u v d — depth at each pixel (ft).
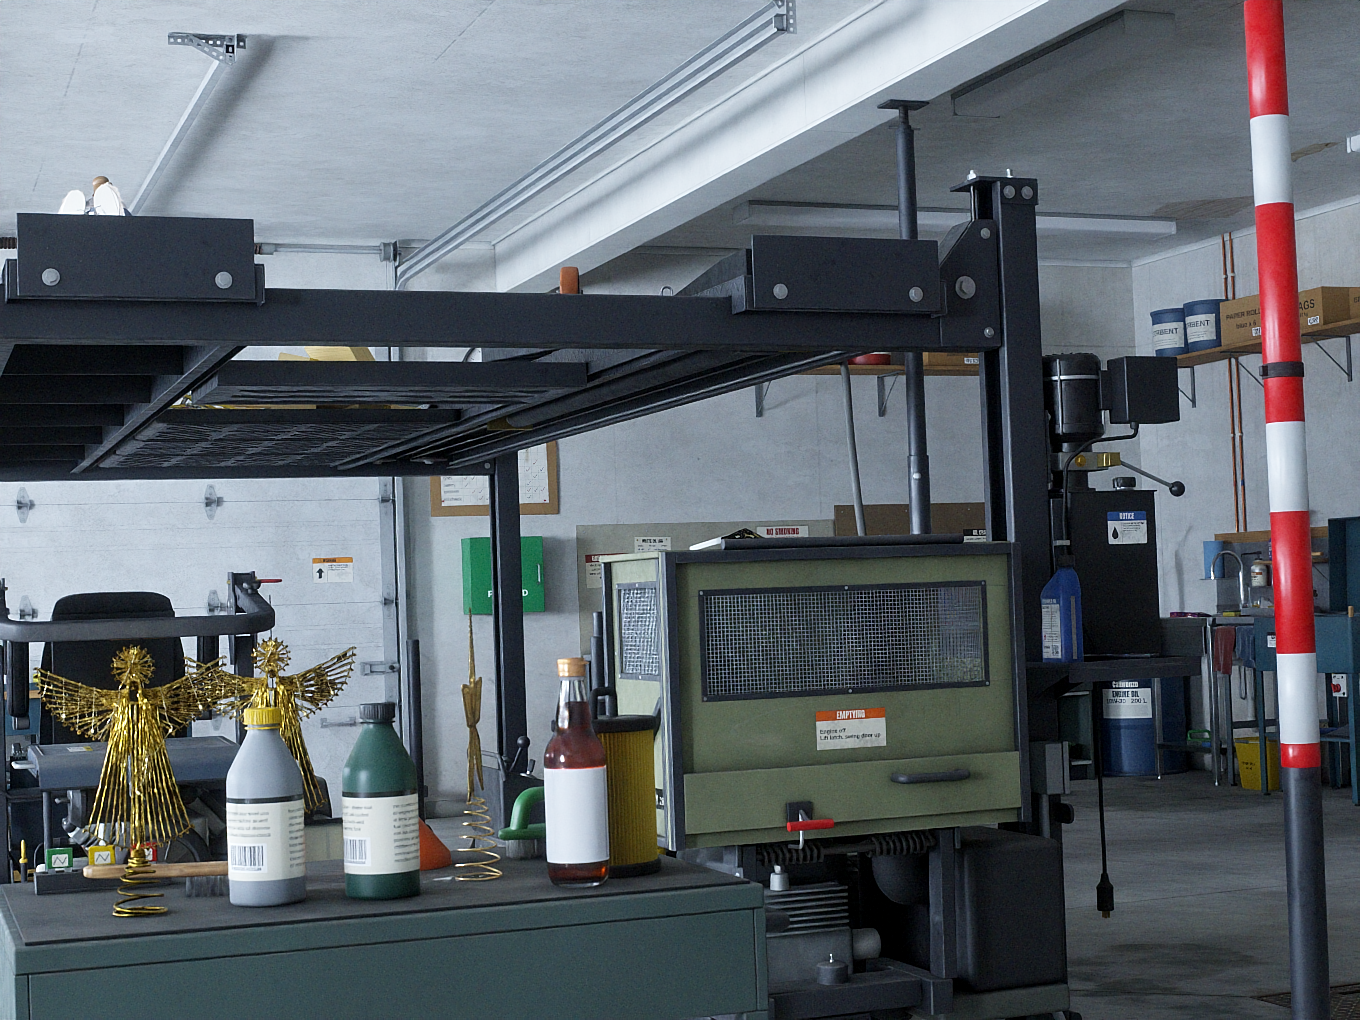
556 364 16.997
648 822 7.669
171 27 22.427
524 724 27.868
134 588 33.897
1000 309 15.287
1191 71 26.010
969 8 20.537
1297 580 12.851
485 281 36.512
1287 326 12.917
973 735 13.689
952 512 39.530
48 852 7.674
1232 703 38.500
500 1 21.958
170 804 7.109
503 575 27.871
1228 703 36.166
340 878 7.819
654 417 37.521
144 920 6.891
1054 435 15.439
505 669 27.813
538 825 8.352
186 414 19.839
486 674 36.149
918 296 14.726
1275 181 12.957
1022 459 15.228
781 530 38.246
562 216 32.914
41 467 25.854
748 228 36.189
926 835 14.751
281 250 34.916
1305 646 12.836
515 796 15.967
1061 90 26.811
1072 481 15.486
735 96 26.195
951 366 38.516
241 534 34.571
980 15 20.335
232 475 26.706
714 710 13.039
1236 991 18.148
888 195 33.601
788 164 26.121
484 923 6.998
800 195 33.345
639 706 13.555
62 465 25.947
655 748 13.287
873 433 39.088
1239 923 21.727
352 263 35.672
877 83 22.464
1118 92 27.018
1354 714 32.204
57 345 16.291
